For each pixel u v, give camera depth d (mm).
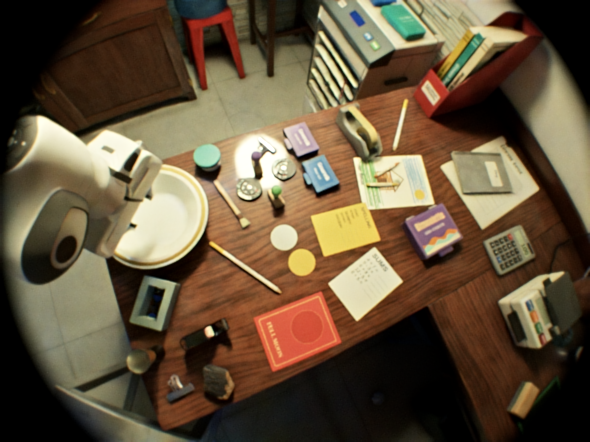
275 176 666
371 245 652
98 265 1245
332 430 1162
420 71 941
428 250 633
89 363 1111
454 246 678
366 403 1214
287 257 619
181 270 583
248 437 1114
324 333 579
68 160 250
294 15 1740
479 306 639
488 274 667
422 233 644
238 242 616
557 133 683
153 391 506
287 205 655
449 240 647
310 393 1201
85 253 1252
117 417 523
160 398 504
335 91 1077
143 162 420
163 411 497
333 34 909
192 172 651
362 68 845
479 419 561
